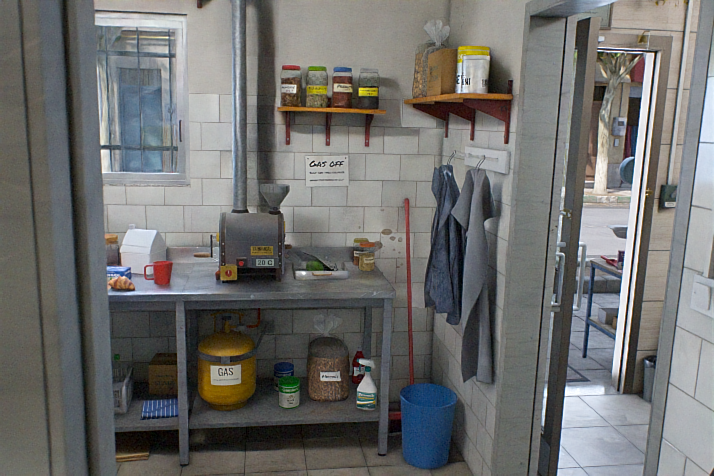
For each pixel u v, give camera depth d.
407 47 3.454
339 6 3.363
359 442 3.349
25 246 0.372
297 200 3.525
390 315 3.080
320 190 3.533
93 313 0.433
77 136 0.407
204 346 3.181
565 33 2.451
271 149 3.452
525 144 2.498
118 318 3.505
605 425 3.615
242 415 3.185
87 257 0.422
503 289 2.680
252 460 3.144
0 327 0.379
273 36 3.344
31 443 0.395
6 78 0.354
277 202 3.172
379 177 3.567
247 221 3.124
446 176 3.004
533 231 2.572
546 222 2.573
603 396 4.005
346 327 3.706
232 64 3.069
